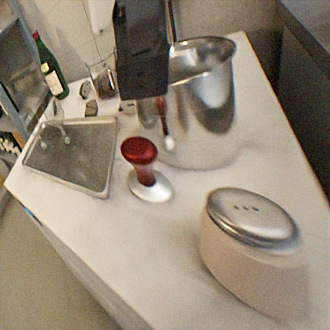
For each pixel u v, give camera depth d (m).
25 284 0.957
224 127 0.175
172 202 0.206
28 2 0.651
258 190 0.166
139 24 0.065
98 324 0.655
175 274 0.167
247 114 0.214
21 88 1.110
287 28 0.254
